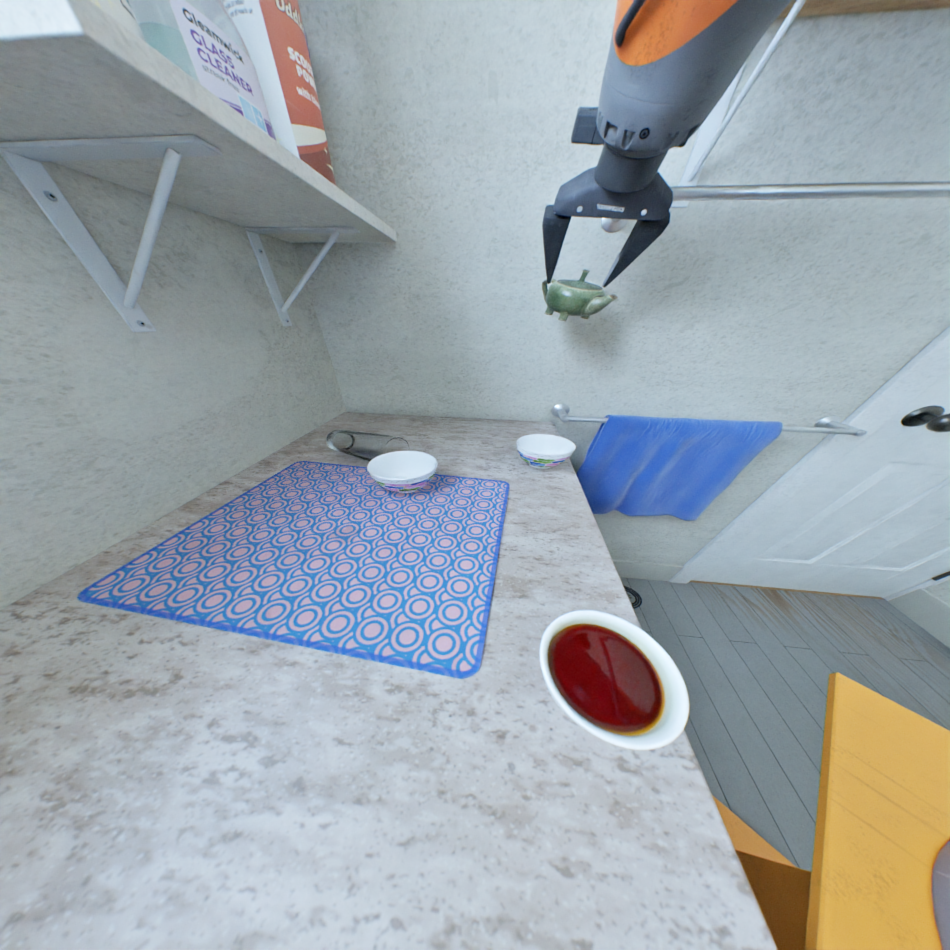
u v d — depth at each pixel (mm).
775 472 770
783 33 289
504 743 176
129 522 332
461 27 357
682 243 474
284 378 543
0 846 139
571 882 133
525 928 123
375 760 168
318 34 371
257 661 215
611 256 495
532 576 289
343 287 571
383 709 190
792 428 606
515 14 347
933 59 339
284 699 194
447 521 361
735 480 802
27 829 144
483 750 173
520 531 350
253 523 351
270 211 360
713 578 1158
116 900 127
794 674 883
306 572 286
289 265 524
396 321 605
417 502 396
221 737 176
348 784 159
